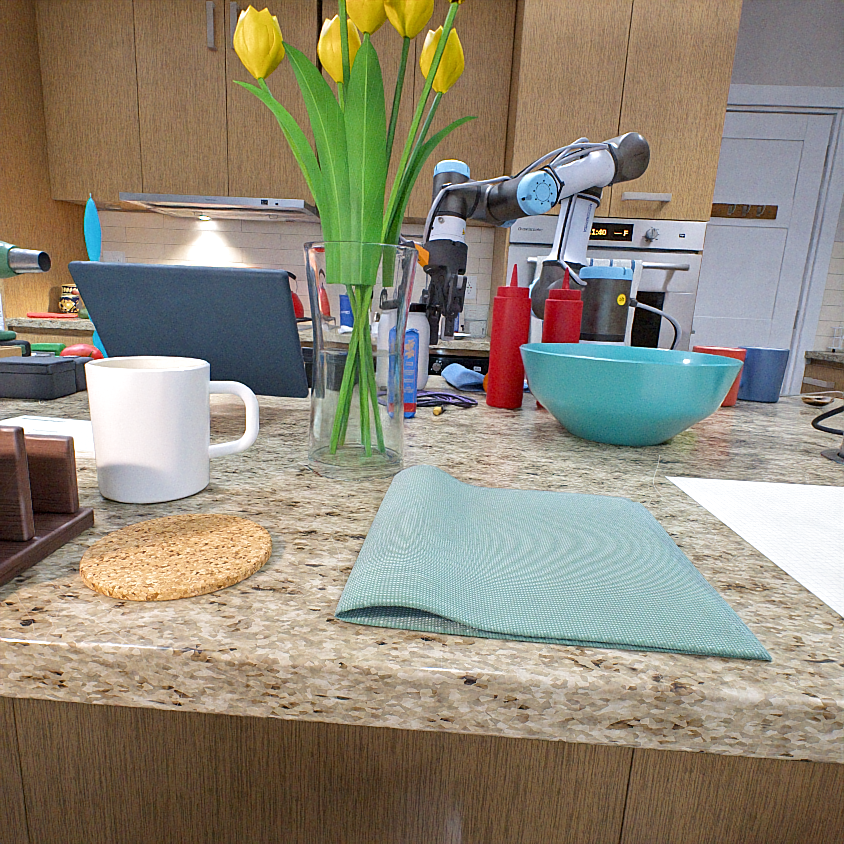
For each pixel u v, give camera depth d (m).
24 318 2.361
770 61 2.580
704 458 0.587
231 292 0.644
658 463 0.559
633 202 2.143
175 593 0.269
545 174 0.863
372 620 0.258
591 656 0.242
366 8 0.411
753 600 0.297
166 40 2.422
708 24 2.006
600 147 0.909
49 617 0.251
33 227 2.489
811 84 2.590
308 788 0.603
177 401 0.381
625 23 2.020
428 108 2.423
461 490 0.422
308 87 0.376
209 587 0.277
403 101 2.423
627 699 0.225
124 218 2.874
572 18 2.025
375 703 0.231
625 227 2.160
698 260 2.172
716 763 0.570
